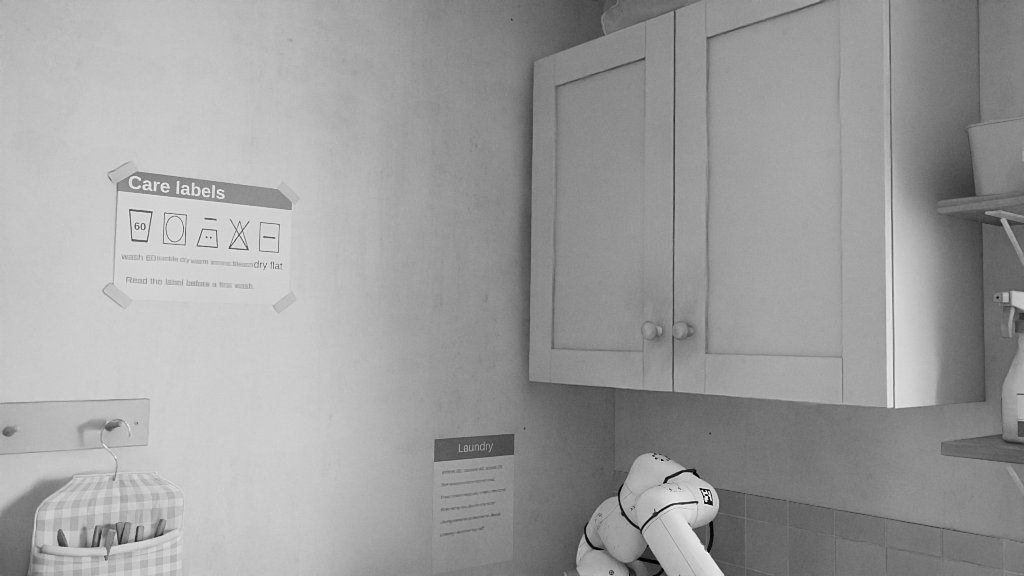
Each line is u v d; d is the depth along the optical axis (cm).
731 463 184.5
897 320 128.1
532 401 195.0
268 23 159.0
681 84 158.6
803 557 169.5
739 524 181.3
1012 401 128.5
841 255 133.2
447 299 181.6
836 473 165.9
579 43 208.6
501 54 193.3
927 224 135.1
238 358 153.0
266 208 157.1
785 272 140.7
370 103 171.8
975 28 148.7
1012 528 141.6
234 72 154.6
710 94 154.4
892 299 127.9
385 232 172.8
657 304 160.3
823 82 137.2
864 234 129.7
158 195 145.3
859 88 131.5
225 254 152.1
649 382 160.8
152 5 146.1
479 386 185.9
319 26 165.5
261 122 157.4
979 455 125.2
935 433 151.9
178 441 146.0
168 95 147.2
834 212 134.5
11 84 132.5
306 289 161.7
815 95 138.2
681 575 132.5
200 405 148.6
